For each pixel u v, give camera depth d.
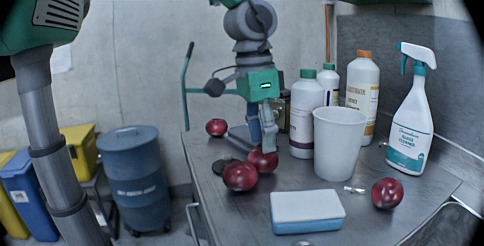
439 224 0.300
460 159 0.340
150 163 1.256
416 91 0.363
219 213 0.351
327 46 0.765
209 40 1.526
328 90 0.638
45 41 0.326
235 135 0.573
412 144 0.382
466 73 0.306
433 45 0.385
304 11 0.900
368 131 0.531
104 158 1.168
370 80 0.486
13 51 0.264
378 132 0.620
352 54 0.691
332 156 0.396
